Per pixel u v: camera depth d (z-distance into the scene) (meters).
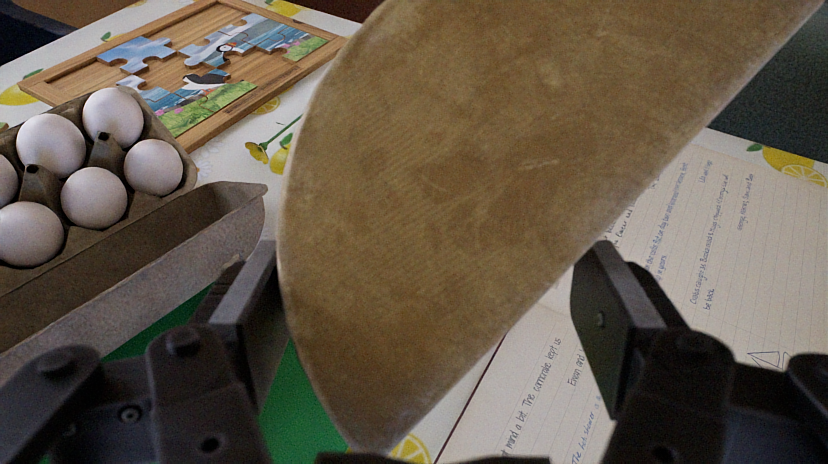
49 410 0.079
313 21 0.695
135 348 0.359
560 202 0.112
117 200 0.390
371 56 0.117
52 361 0.087
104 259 0.387
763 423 0.083
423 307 0.113
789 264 0.428
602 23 0.115
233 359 0.099
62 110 0.406
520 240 0.112
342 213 0.115
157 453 0.066
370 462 0.072
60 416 0.080
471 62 0.115
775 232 0.452
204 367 0.087
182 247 0.321
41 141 0.372
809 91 0.820
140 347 0.360
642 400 0.072
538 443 0.322
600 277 0.112
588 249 0.122
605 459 0.063
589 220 0.111
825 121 0.835
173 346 0.090
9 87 0.567
